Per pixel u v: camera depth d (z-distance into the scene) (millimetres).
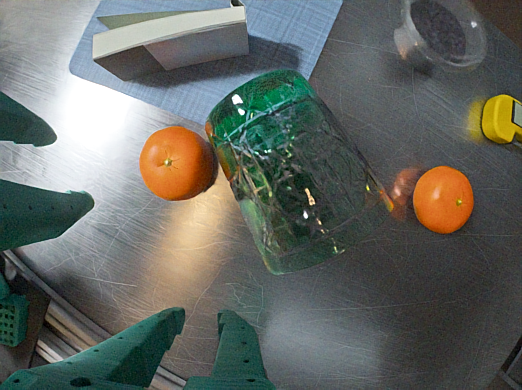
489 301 215
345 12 188
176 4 185
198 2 185
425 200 178
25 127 83
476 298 215
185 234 207
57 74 192
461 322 217
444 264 210
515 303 217
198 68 191
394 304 214
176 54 168
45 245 208
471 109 196
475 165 201
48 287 208
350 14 188
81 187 203
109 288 212
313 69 194
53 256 209
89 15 186
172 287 211
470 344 220
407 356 220
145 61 169
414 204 191
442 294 213
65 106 195
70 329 198
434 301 214
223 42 164
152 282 211
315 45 190
